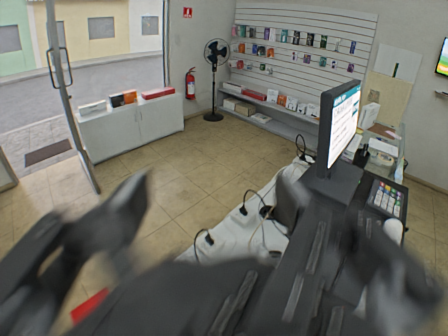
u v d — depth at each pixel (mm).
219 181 2185
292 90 3257
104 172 1938
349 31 2469
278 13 2914
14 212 1123
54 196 1452
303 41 2870
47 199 1392
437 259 1483
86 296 869
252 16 3174
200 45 3070
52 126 2508
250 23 3243
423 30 1980
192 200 1878
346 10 2384
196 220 1681
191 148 2660
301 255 55
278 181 125
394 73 1581
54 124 2572
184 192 1950
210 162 2458
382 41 2302
